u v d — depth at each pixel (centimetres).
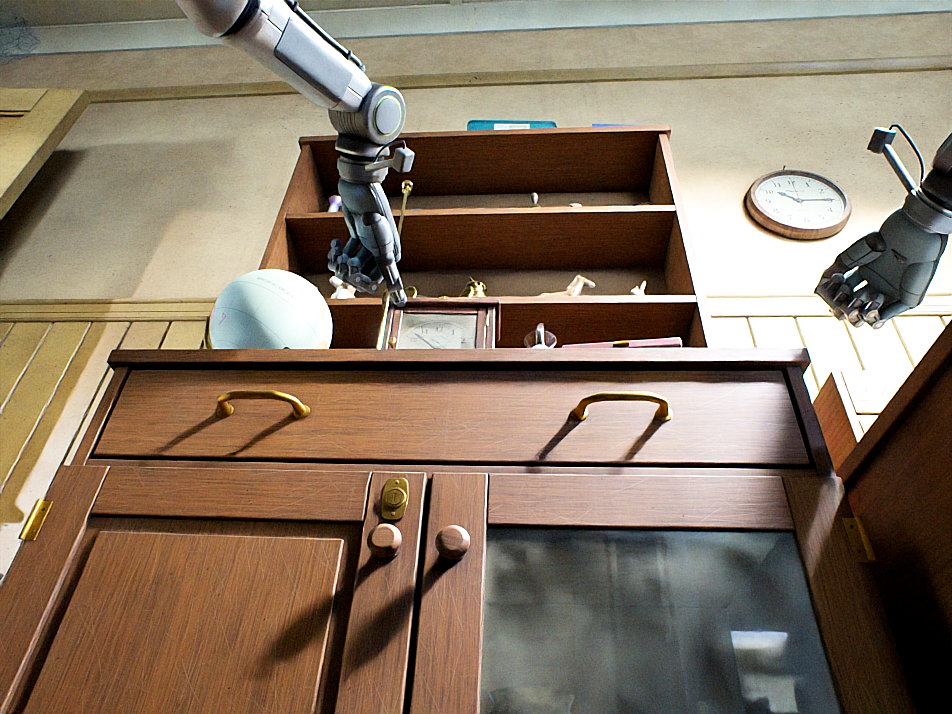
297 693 58.3
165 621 63.2
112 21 243.2
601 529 66.4
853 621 58.4
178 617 63.4
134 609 64.2
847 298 80.9
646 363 79.8
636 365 80.2
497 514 67.6
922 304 137.7
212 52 238.1
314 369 84.6
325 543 67.1
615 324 125.7
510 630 101.7
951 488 58.2
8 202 158.7
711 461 71.6
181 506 70.8
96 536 69.9
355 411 79.4
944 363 58.3
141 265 166.9
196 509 70.4
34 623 63.8
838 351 132.5
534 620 102.3
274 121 205.1
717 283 148.3
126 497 72.0
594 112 195.0
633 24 226.4
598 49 218.5
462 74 210.2
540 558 89.1
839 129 181.3
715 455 72.1
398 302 93.1
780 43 212.8
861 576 60.8
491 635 101.4
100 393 140.0
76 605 64.8
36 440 133.4
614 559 88.1
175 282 161.9
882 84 193.6
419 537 66.7
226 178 187.9
